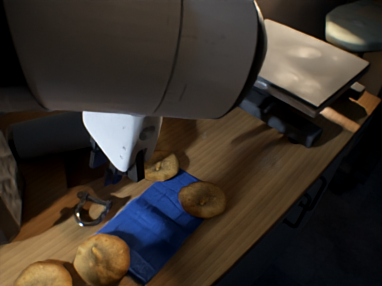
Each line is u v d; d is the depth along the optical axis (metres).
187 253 0.487
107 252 0.459
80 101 0.158
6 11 0.110
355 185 1.719
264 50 0.179
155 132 0.349
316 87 0.671
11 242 0.455
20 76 0.133
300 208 0.936
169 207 0.553
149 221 0.520
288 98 0.650
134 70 0.150
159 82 0.159
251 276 0.979
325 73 0.730
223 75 0.166
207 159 0.654
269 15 1.391
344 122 0.795
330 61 0.789
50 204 0.536
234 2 0.162
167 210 0.547
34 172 0.590
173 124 0.734
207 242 0.505
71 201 0.546
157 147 0.671
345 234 1.458
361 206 1.600
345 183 1.617
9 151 0.482
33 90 0.143
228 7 0.159
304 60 0.774
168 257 0.478
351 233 1.463
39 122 0.576
